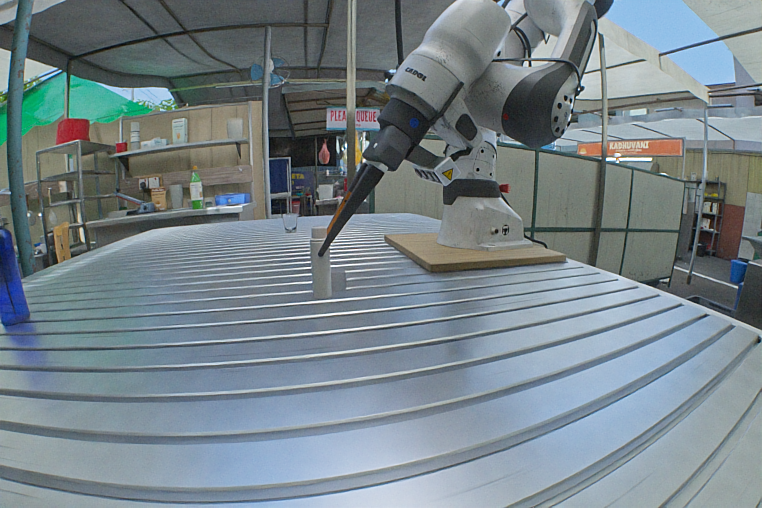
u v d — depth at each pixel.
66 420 0.136
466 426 0.174
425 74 0.296
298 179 7.388
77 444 0.122
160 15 1.591
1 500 0.064
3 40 0.831
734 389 0.157
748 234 3.819
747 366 0.179
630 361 0.224
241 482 0.128
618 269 2.439
